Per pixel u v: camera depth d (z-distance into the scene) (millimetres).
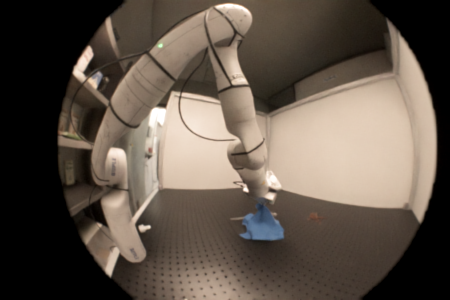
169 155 826
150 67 85
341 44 709
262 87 2416
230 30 112
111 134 80
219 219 476
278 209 621
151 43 711
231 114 202
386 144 296
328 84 817
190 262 166
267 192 367
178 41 87
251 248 278
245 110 201
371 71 383
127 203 130
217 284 108
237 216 528
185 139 915
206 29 70
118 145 474
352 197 478
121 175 130
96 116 213
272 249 268
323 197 693
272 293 81
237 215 540
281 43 1113
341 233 248
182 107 905
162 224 305
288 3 402
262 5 502
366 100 416
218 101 1071
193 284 87
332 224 340
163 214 384
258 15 668
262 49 1292
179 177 857
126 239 76
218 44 157
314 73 1020
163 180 771
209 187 996
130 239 88
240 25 111
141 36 396
